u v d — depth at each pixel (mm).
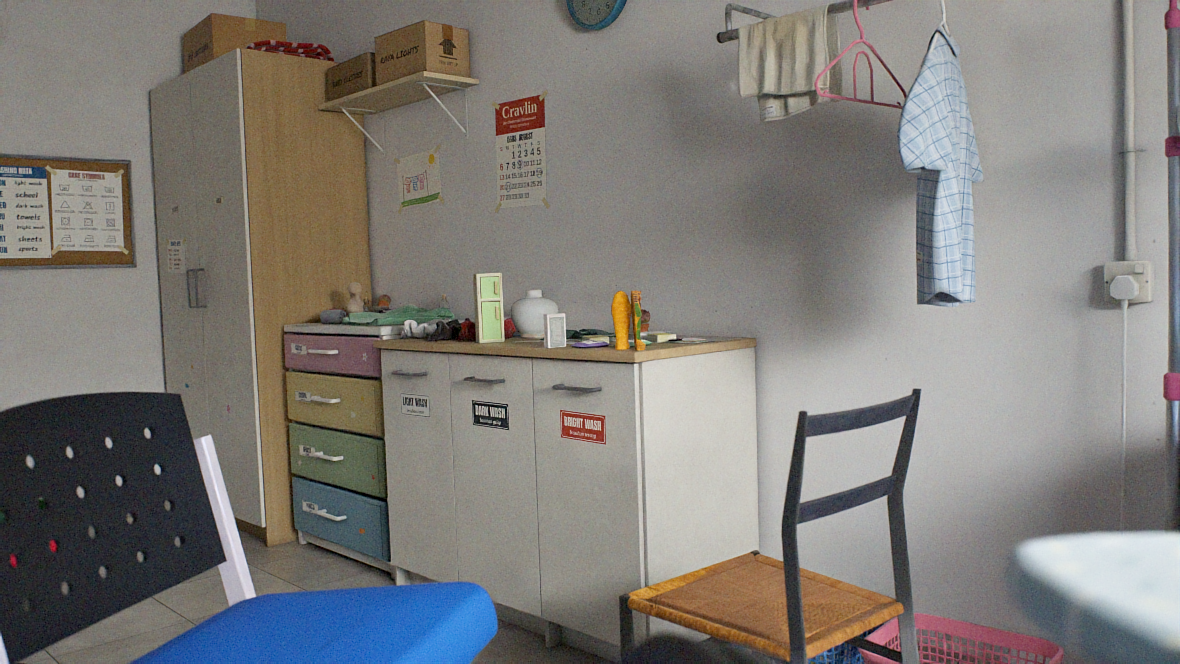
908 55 2260
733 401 2564
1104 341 1986
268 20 4619
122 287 4288
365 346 3264
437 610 1270
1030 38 2053
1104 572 483
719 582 1810
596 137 3039
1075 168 2005
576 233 3136
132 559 1353
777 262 2572
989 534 2194
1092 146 1977
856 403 2426
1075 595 456
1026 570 502
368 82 3572
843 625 1576
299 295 3822
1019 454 2132
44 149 4044
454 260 3635
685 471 2423
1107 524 2005
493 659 2557
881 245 2346
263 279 3711
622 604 1721
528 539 2629
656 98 2845
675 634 498
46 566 1205
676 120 2795
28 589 1164
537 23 3206
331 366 3446
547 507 2561
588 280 3110
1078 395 2032
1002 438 2158
